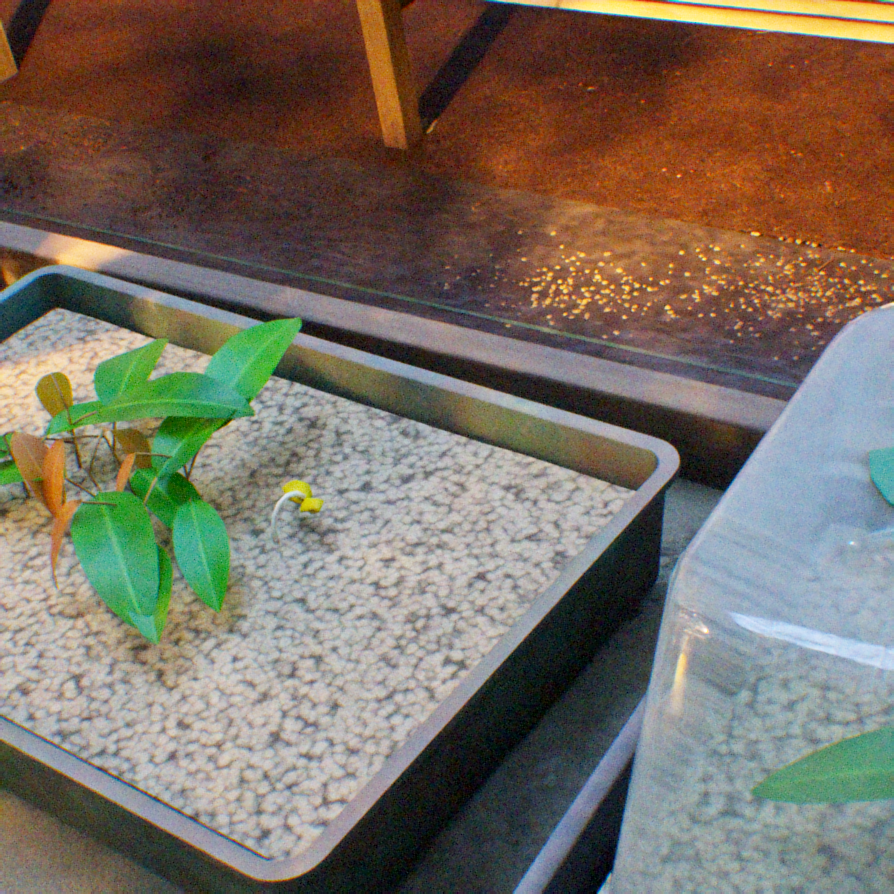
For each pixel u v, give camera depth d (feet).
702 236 7.969
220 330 2.580
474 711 1.895
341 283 8.154
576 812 1.685
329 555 2.151
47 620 2.140
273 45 10.712
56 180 9.617
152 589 2.019
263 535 2.206
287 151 9.436
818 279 7.511
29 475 2.247
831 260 7.606
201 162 9.503
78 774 1.840
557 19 10.318
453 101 9.615
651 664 2.121
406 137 9.171
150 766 1.903
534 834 1.951
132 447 2.305
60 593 2.182
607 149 8.840
